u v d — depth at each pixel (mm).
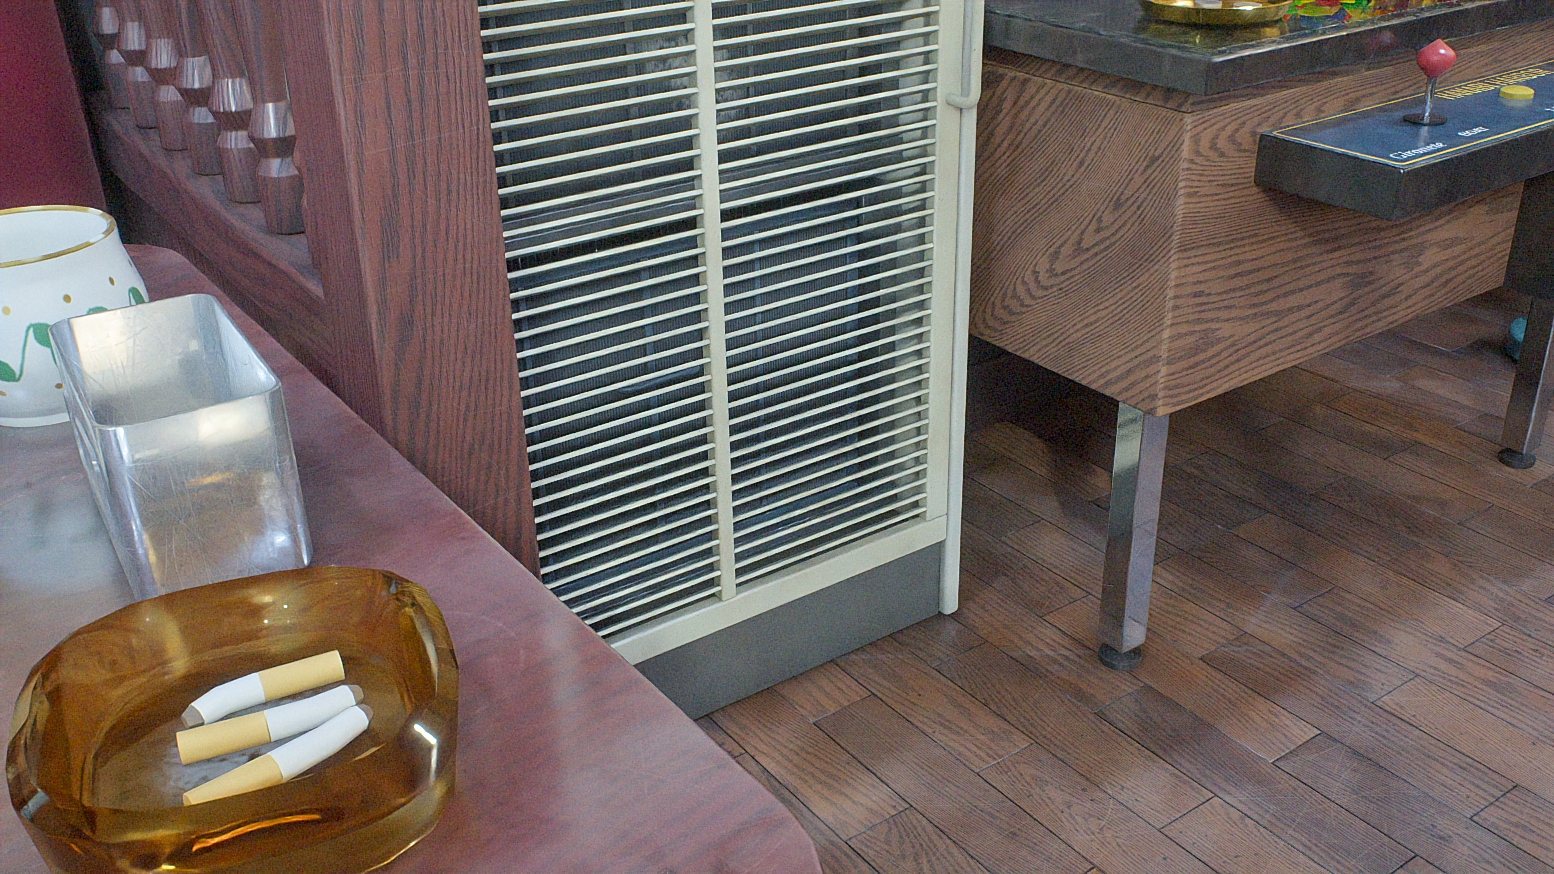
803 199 1433
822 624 1470
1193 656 1496
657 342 1369
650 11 1104
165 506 417
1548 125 1242
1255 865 1227
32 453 528
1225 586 1613
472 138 659
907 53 1261
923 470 1472
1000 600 1597
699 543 1485
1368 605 1574
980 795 1312
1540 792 1301
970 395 1933
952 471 1488
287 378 583
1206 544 1694
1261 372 1372
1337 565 1647
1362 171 1168
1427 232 1453
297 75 651
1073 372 1376
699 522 1479
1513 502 1767
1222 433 1948
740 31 1300
